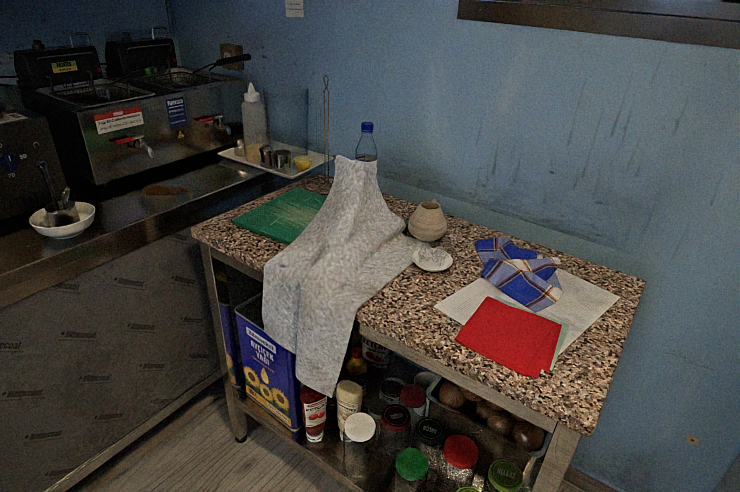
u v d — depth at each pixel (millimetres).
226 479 1479
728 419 1143
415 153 1376
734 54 869
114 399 1281
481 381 798
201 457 1541
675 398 1203
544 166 1167
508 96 1150
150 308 1282
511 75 1126
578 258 1118
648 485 1355
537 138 1149
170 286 1314
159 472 1489
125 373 1284
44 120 1092
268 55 1563
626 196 1081
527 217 1248
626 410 1301
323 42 1411
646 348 1196
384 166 1462
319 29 1401
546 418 763
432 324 888
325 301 947
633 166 1047
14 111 1116
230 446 1582
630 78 984
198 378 1530
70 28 1499
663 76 948
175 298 1343
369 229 1106
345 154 1537
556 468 792
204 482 1467
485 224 1332
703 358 1122
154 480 1465
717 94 908
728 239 994
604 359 824
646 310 1158
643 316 1168
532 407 754
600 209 1128
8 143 1048
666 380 1198
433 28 1193
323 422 1316
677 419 1222
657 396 1230
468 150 1272
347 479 1245
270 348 1257
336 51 1396
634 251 1119
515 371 791
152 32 1593
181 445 1577
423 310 924
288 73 1543
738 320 1044
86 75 1445
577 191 1143
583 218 1161
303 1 1394
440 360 836
